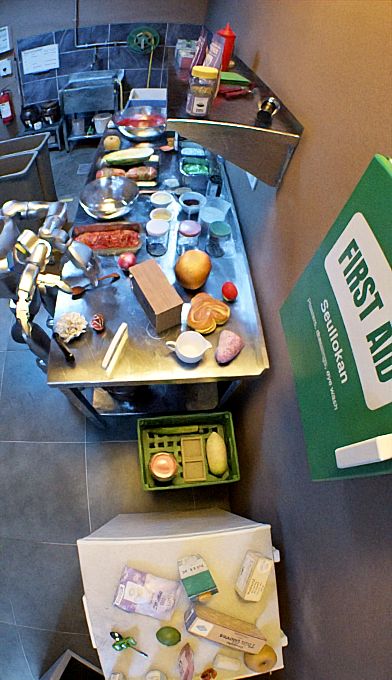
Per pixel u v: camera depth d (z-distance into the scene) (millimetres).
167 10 1521
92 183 1106
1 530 1283
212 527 897
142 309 1003
